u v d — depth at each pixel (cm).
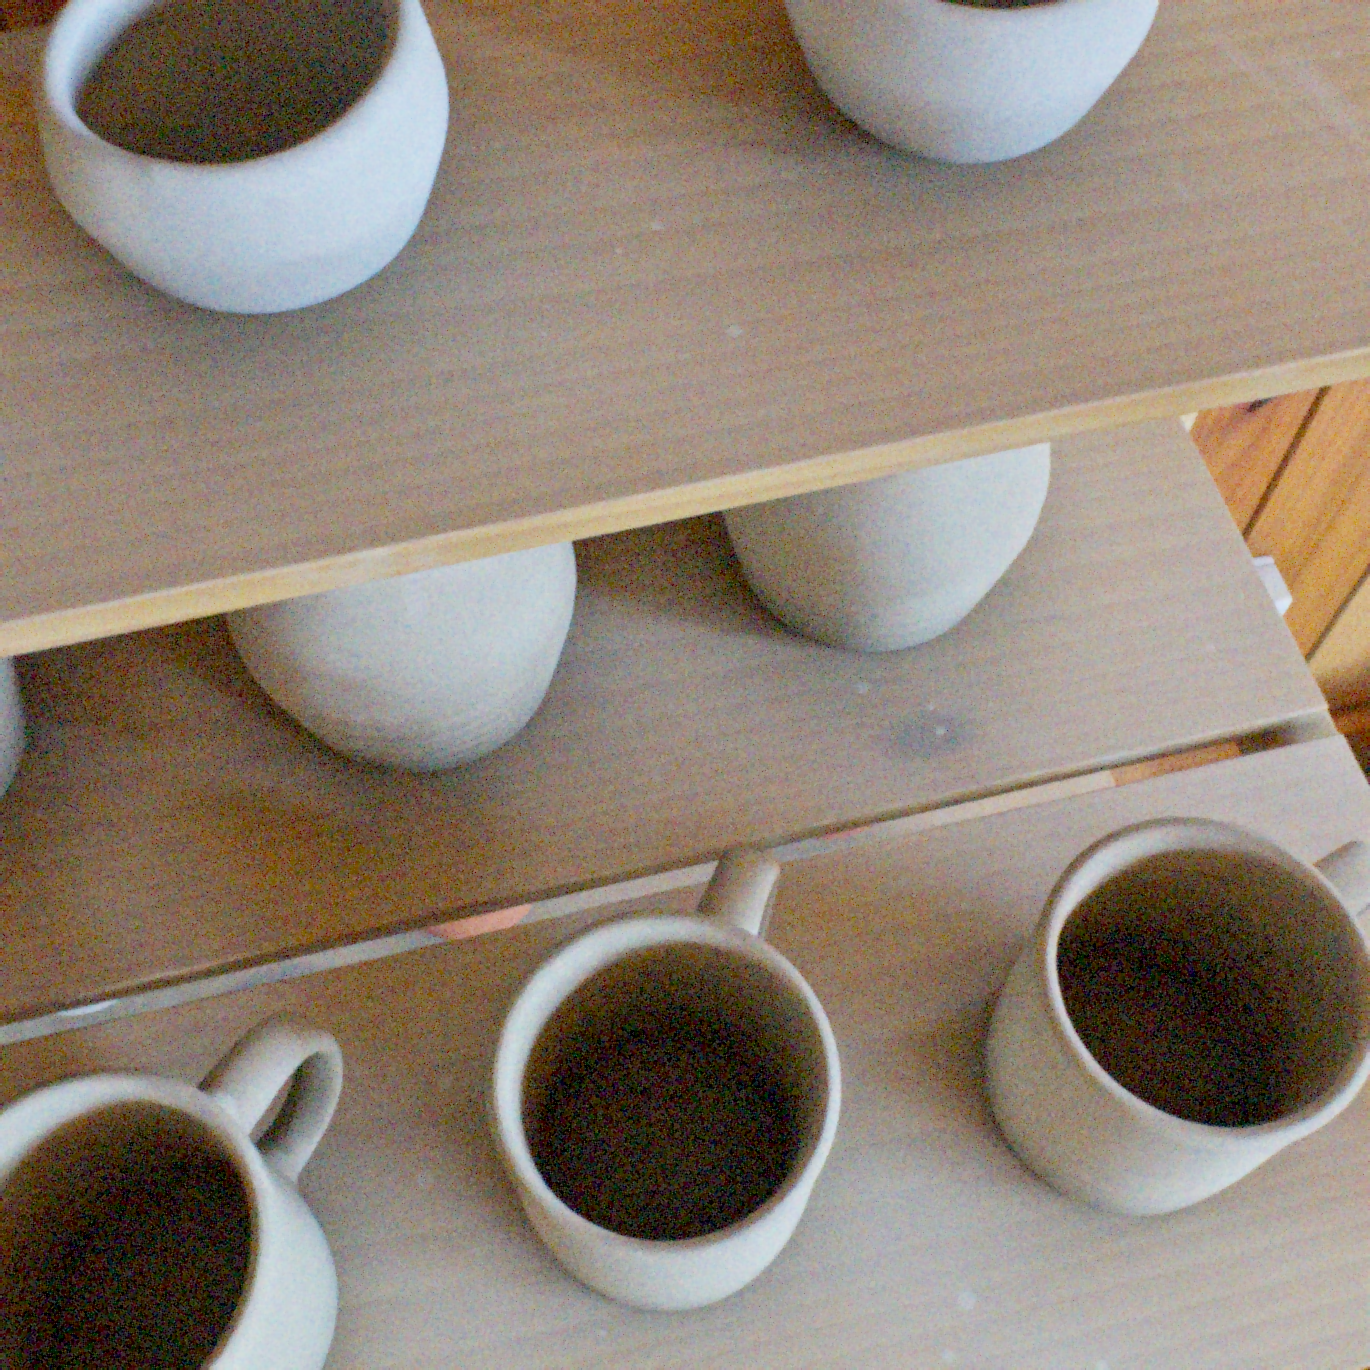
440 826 54.0
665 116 41.2
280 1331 39.9
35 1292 44.3
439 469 35.7
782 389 36.8
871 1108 49.4
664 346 37.4
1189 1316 46.4
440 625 46.8
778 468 35.8
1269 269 38.6
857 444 36.0
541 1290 46.8
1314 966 43.4
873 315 37.9
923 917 52.4
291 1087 46.4
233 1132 39.2
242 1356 37.5
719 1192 47.4
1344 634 112.7
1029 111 36.2
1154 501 60.5
